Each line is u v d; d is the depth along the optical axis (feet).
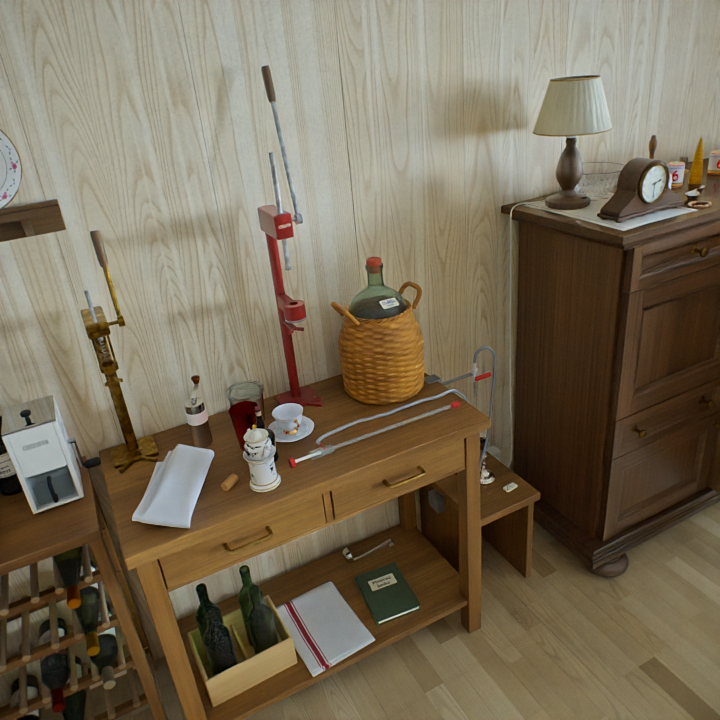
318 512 5.326
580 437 7.151
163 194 5.293
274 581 7.277
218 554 5.006
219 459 5.531
